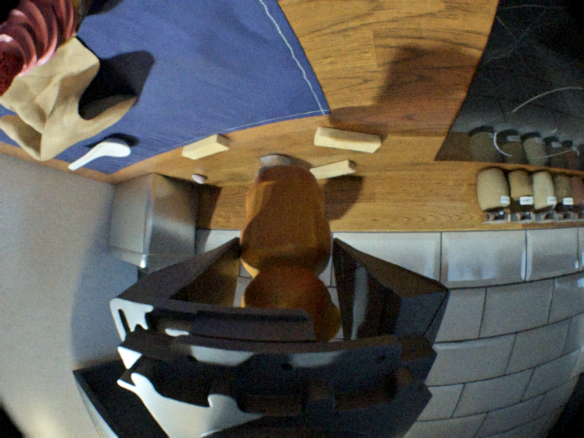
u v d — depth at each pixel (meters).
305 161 0.333
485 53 0.077
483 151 0.208
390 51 0.110
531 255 0.239
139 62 0.112
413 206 0.344
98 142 0.228
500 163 0.234
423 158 0.276
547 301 0.200
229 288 0.106
